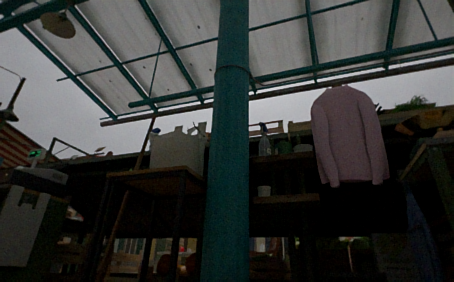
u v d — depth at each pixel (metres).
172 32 4.038
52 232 1.768
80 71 4.854
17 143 4.632
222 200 1.204
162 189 1.511
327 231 2.273
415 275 1.652
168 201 2.273
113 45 4.323
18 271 1.549
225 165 1.283
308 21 3.567
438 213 1.854
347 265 1.998
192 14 3.775
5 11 3.759
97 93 5.306
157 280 1.786
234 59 1.592
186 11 3.746
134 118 5.657
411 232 1.021
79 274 1.926
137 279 1.642
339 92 1.488
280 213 2.148
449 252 0.858
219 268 1.076
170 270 1.008
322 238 2.305
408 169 1.119
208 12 3.731
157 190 1.534
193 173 1.254
